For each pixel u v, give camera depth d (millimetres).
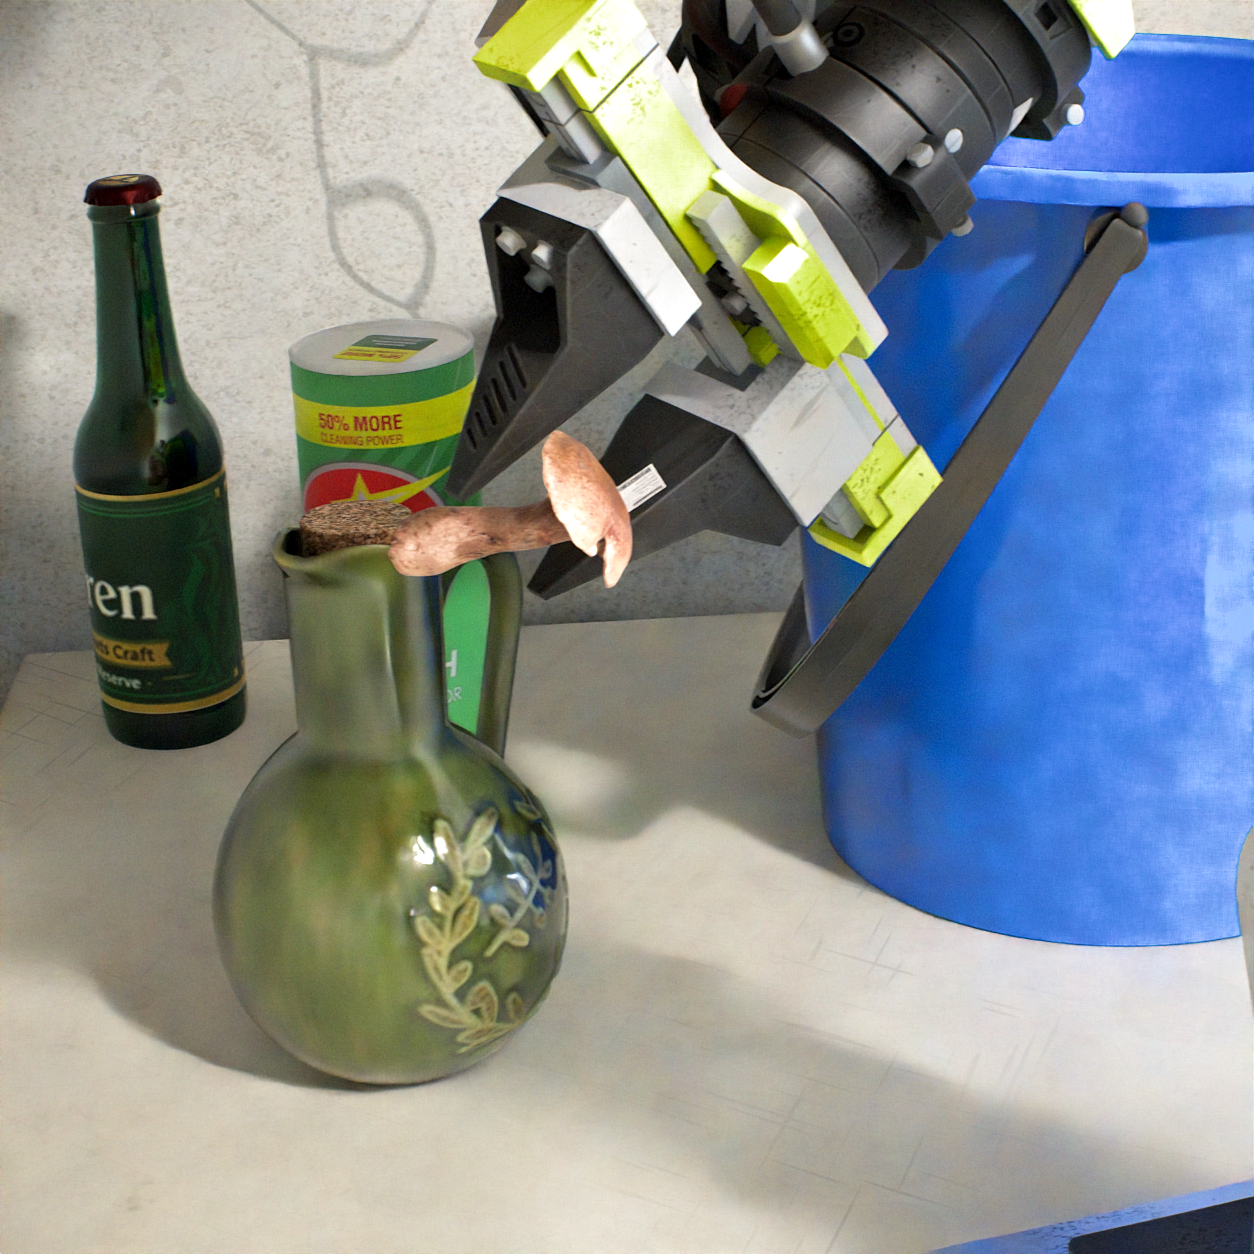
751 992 865
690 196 628
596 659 1134
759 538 671
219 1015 861
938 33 645
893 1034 835
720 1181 761
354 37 1097
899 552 794
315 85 1103
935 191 636
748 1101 802
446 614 961
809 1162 769
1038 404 768
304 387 936
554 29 589
